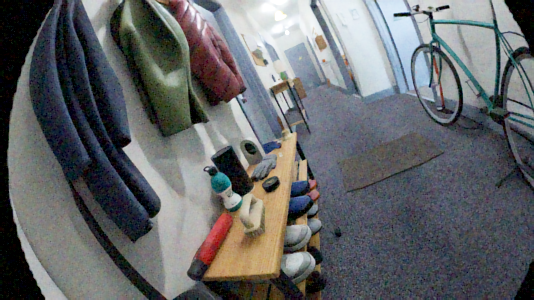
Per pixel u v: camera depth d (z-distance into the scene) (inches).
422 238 24.60
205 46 30.59
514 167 17.11
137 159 17.87
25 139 4.74
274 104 94.77
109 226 12.16
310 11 125.90
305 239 24.60
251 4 123.01
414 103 71.57
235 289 24.13
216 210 28.22
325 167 62.44
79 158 8.08
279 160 36.60
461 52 32.83
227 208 26.74
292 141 43.32
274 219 21.04
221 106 41.65
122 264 10.43
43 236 5.12
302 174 44.40
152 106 20.78
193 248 20.94
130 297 10.69
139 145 18.64
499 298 6.34
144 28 18.57
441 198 28.25
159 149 21.56
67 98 7.89
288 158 35.38
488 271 11.65
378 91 97.63
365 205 39.07
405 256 23.81
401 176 40.28
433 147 40.99
